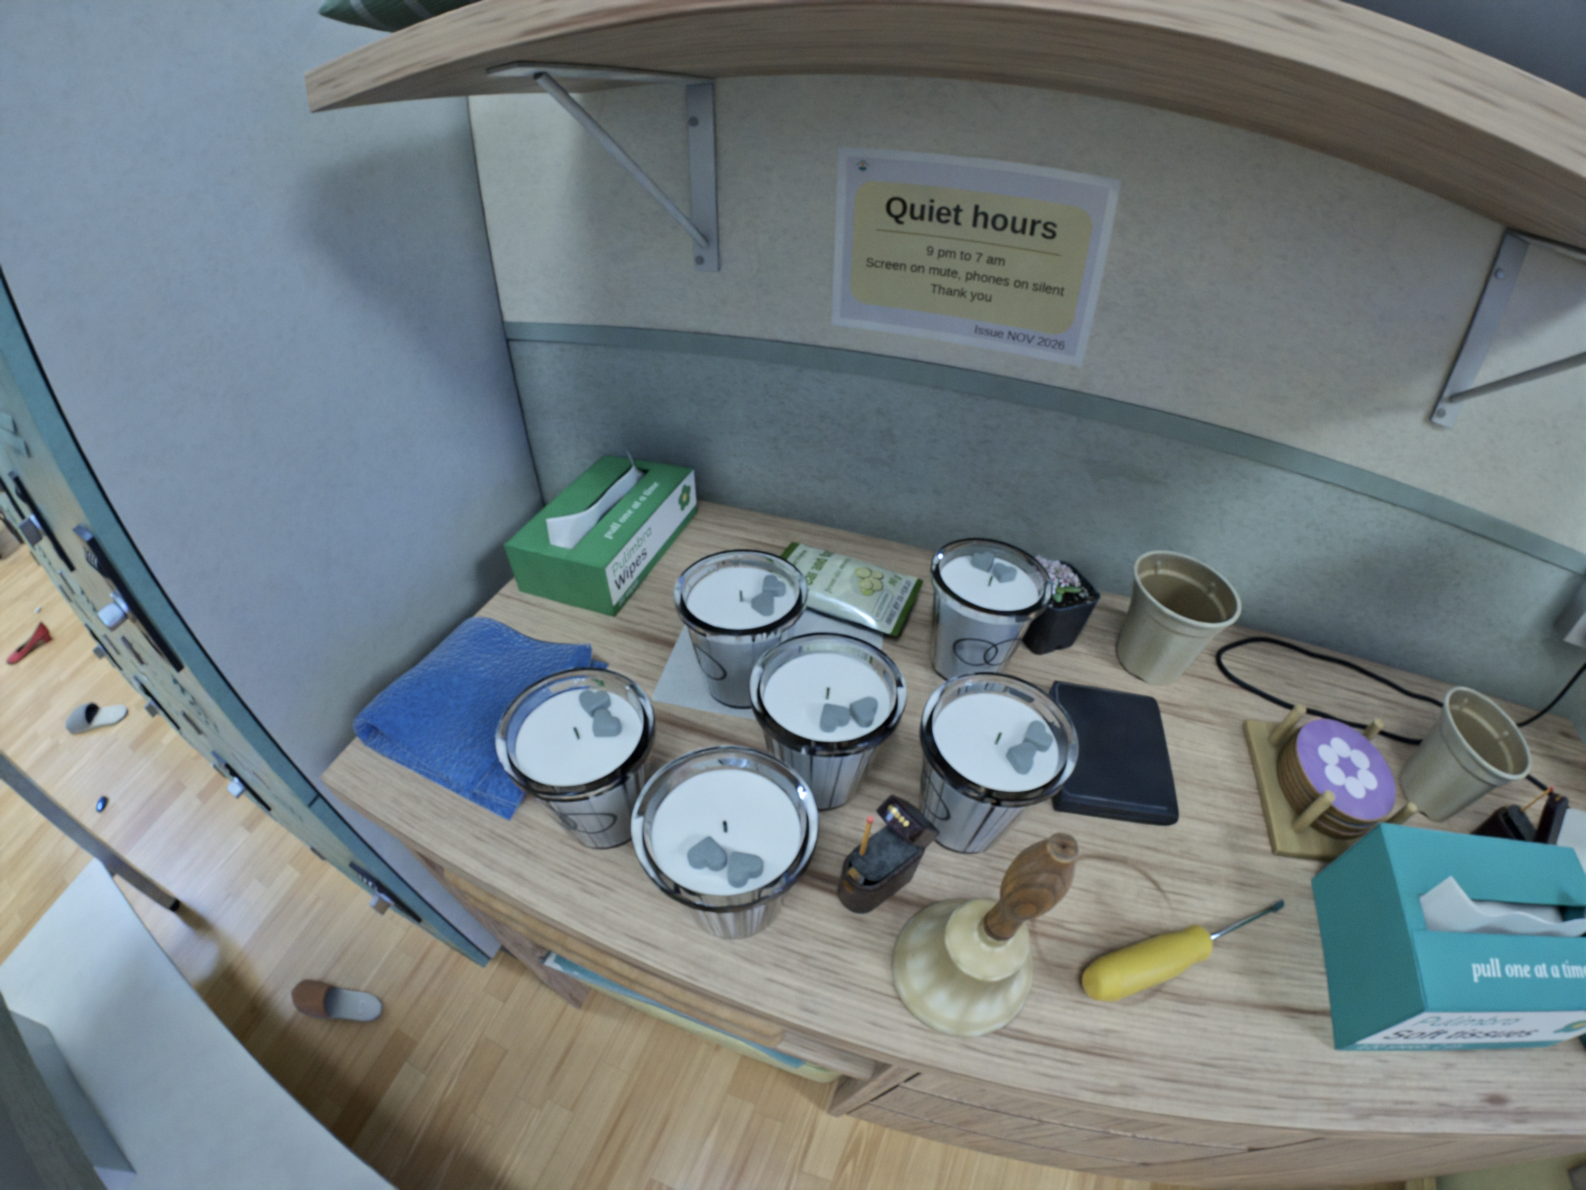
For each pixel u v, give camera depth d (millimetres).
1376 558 419
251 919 922
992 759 322
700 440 628
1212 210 336
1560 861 214
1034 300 429
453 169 484
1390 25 95
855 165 413
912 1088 408
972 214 406
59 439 248
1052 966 302
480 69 243
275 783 525
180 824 1055
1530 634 369
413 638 609
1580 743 353
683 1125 747
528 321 610
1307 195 298
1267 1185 452
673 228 496
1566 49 76
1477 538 359
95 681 1361
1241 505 453
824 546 611
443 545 624
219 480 370
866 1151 715
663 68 328
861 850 317
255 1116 512
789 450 598
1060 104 334
